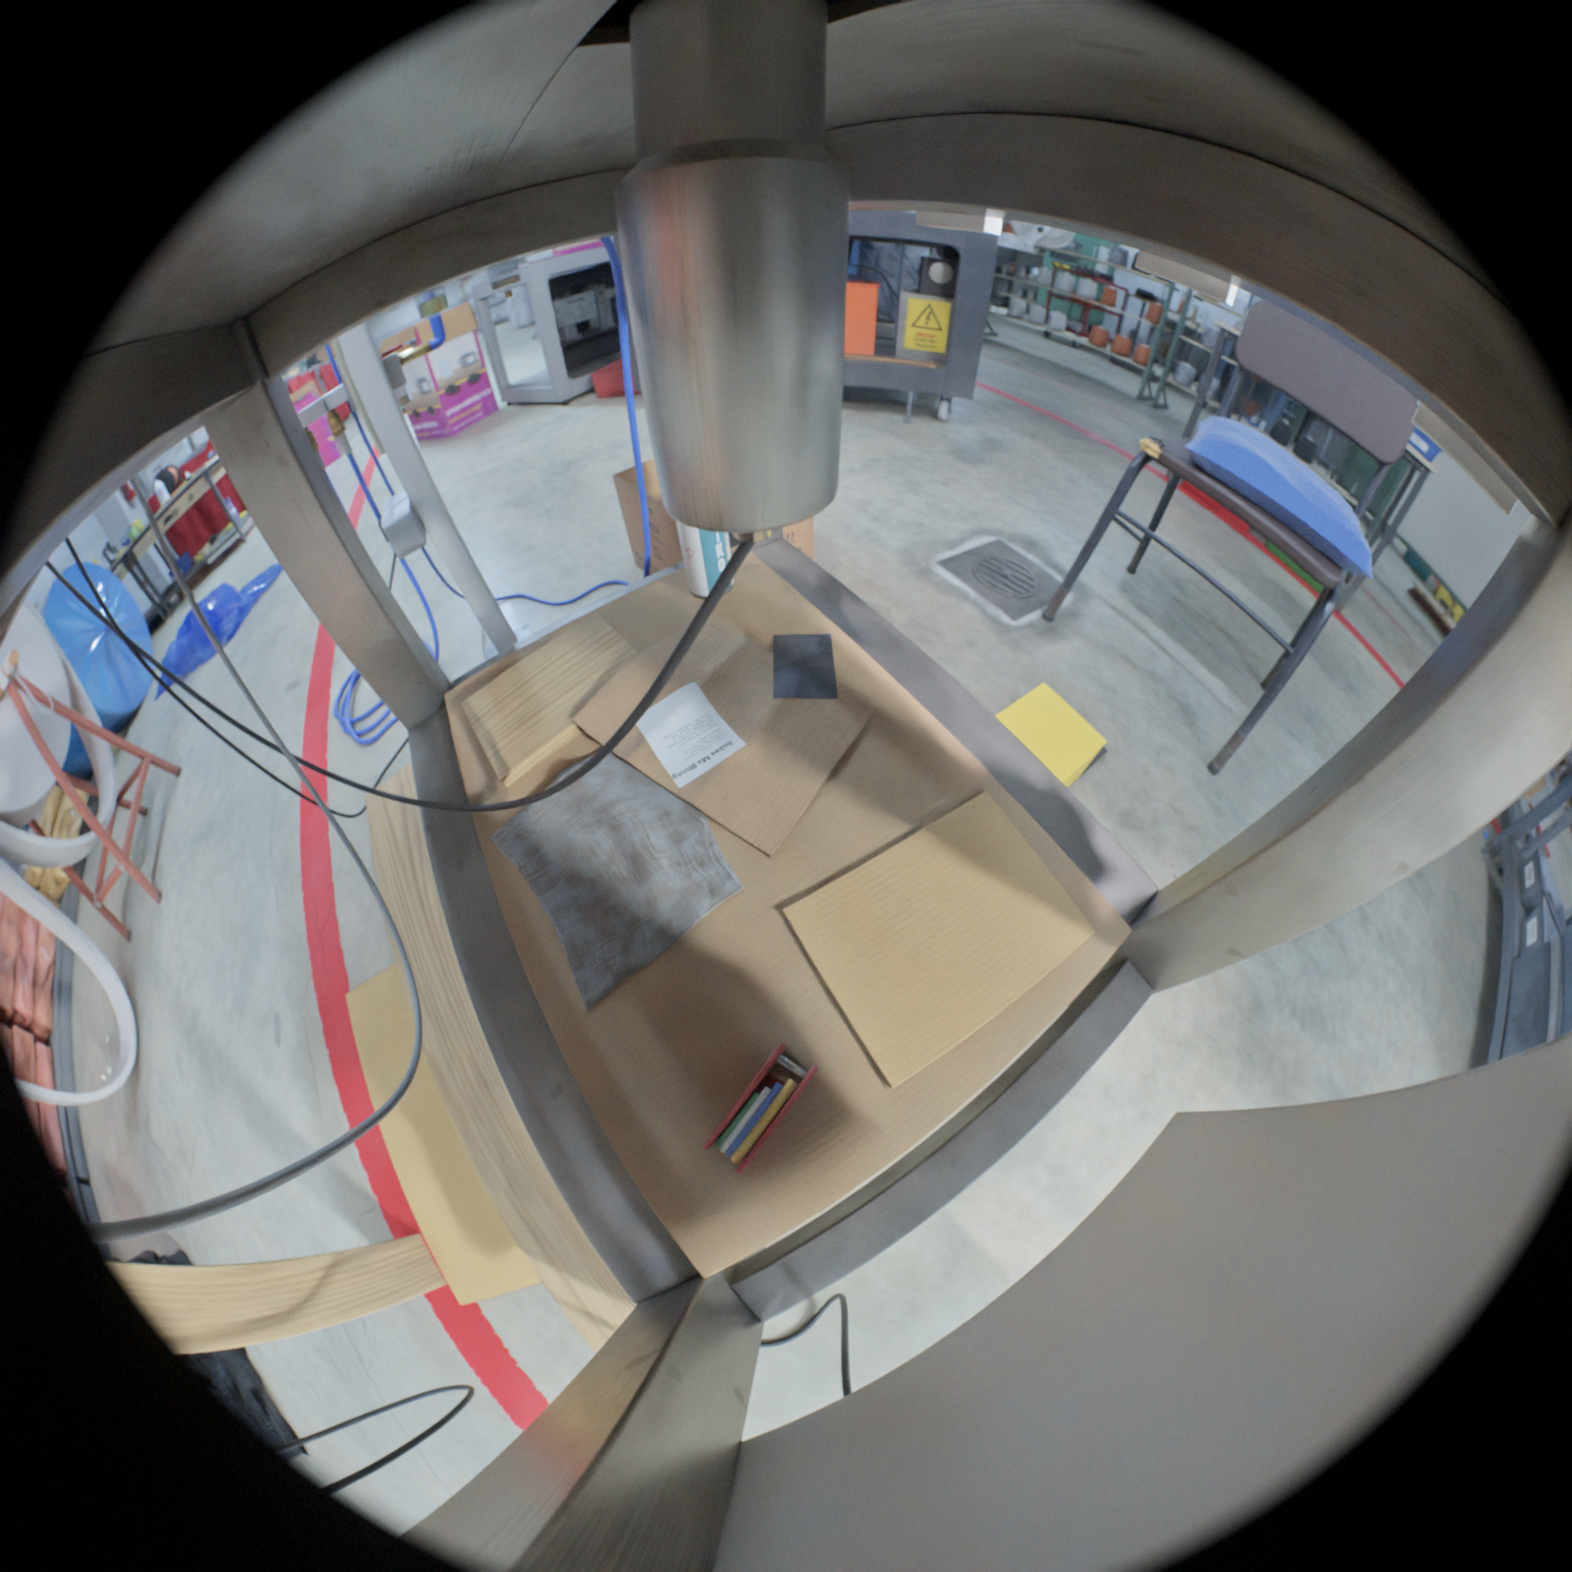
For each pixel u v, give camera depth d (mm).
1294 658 575
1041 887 449
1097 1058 399
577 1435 83
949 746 536
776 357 145
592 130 120
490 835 476
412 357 443
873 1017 392
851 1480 78
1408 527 1248
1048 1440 64
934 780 514
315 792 401
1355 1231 55
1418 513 1140
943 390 1454
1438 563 1153
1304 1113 130
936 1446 86
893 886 451
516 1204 359
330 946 601
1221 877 311
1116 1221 180
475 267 247
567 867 458
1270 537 509
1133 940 433
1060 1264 177
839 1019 395
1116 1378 78
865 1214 337
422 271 215
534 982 401
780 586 674
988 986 403
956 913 438
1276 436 1770
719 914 441
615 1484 55
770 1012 397
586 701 544
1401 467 1582
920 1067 370
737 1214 309
